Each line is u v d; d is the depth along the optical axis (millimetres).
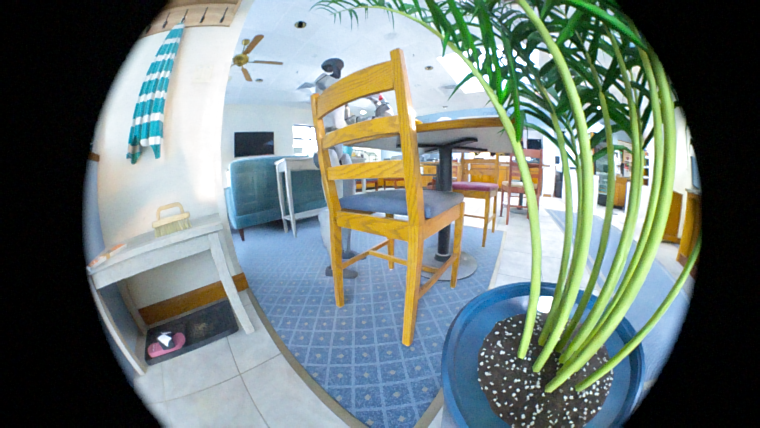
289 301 764
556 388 100
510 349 192
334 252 700
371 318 691
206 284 618
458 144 812
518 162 154
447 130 606
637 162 64
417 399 345
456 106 5016
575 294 109
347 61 2558
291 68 2402
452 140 802
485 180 5479
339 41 1937
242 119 3267
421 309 736
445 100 4595
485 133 603
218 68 473
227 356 372
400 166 445
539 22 60
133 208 250
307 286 904
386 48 2251
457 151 1224
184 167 491
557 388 99
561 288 168
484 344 214
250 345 461
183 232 334
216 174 644
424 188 4740
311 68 2577
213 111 548
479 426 91
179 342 279
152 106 212
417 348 533
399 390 378
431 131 624
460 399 120
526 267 963
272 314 657
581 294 215
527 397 109
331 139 532
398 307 757
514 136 149
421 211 471
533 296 160
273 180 1714
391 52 328
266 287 853
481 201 3504
